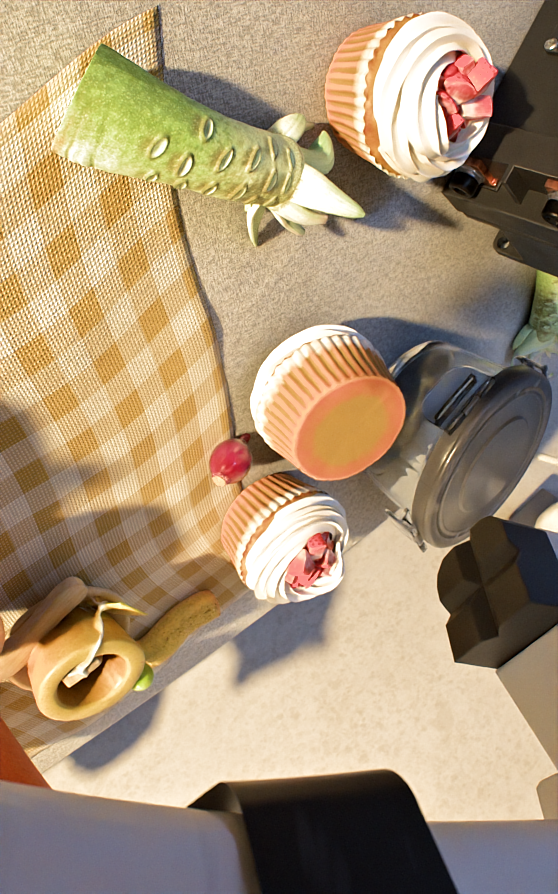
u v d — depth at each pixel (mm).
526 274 392
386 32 189
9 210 169
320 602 525
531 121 262
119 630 255
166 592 313
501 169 254
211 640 369
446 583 91
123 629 265
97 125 142
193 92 186
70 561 257
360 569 545
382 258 289
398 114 195
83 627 246
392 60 187
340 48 208
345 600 523
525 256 316
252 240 229
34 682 235
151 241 206
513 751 403
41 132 162
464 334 377
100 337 212
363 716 443
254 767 424
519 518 502
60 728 314
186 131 154
